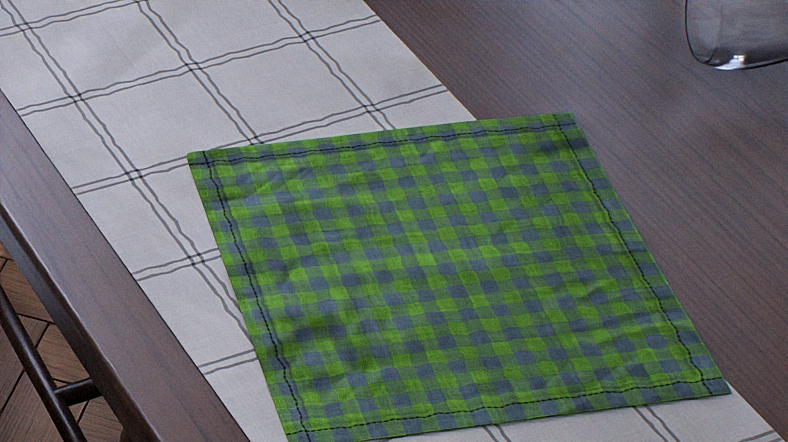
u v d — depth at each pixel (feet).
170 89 3.698
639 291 3.329
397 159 3.558
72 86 3.702
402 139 3.596
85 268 3.369
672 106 3.676
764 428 3.124
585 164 3.556
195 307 3.302
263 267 3.363
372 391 3.168
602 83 3.722
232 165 3.544
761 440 3.106
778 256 3.399
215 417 3.137
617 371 3.201
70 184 3.513
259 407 3.149
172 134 3.608
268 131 3.616
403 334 3.256
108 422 6.481
